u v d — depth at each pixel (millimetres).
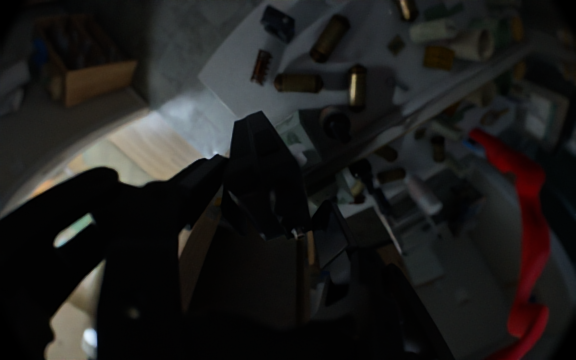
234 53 295
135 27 575
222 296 347
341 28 224
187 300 144
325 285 57
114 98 738
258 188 59
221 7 618
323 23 248
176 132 1221
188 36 717
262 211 67
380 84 327
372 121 397
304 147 329
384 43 259
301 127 299
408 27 221
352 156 393
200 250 199
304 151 336
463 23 163
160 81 902
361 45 272
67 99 351
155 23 602
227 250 497
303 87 313
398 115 341
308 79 301
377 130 366
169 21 619
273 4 223
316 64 312
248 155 68
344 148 415
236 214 74
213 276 442
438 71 272
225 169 63
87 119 527
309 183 445
